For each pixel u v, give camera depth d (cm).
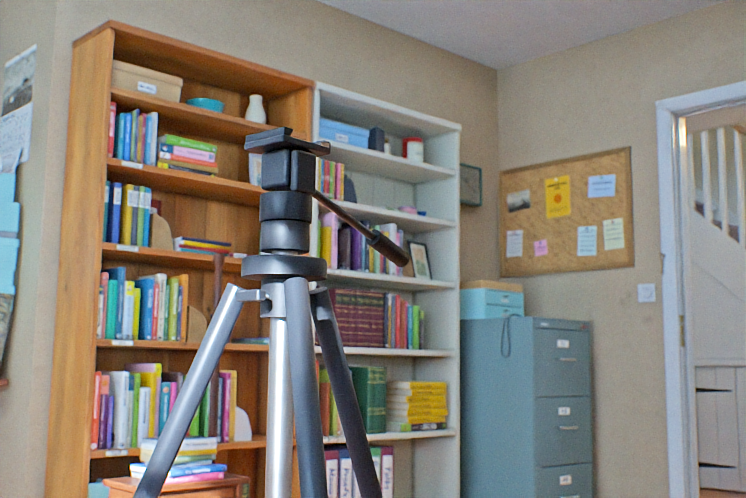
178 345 302.1
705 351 591.4
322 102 374.8
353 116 395.0
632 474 405.5
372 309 369.4
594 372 426.0
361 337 363.5
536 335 390.5
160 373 299.9
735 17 392.6
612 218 426.2
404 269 388.4
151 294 298.4
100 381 282.8
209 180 317.3
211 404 293.7
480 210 470.3
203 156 318.6
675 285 398.8
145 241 299.3
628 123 427.0
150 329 296.9
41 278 301.5
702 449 585.8
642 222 415.6
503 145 483.3
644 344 408.1
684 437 389.0
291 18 391.0
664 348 400.5
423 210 426.0
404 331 381.0
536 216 459.9
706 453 583.5
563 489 393.5
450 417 399.1
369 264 372.6
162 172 304.2
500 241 475.1
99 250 285.0
